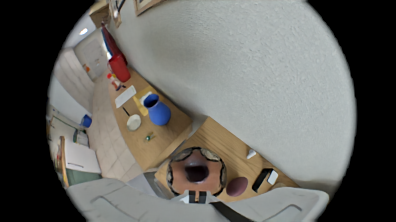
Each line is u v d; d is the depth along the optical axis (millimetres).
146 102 314
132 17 135
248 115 197
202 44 139
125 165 899
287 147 151
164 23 131
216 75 181
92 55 1219
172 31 145
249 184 217
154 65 345
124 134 390
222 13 69
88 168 408
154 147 378
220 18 78
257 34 69
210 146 284
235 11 57
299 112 90
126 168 879
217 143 290
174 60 232
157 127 429
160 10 96
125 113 456
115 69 447
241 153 273
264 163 251
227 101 217
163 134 413
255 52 93
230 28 85
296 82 72
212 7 65
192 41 145
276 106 126
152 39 206
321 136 56
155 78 460
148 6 74
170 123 444
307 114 77
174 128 432
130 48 399
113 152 951
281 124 137
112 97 523
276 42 59
